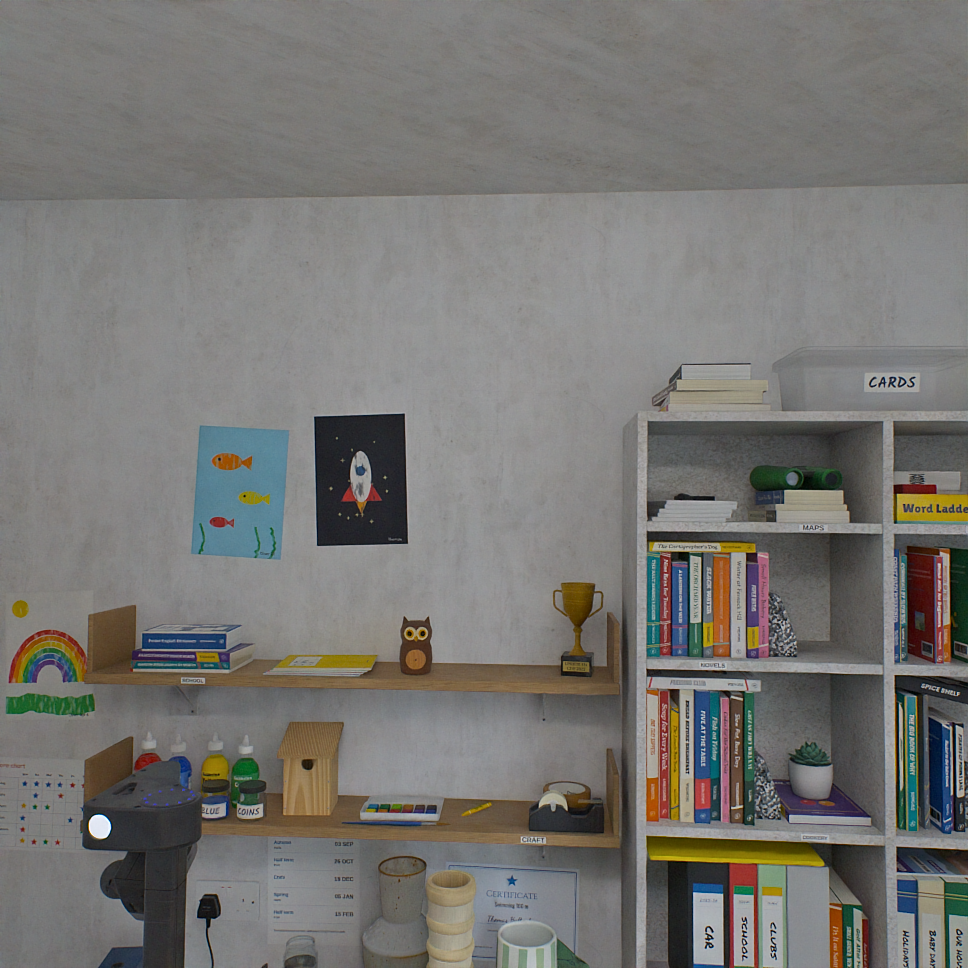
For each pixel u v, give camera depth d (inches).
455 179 73.60
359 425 77.30
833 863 72.22
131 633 77.42
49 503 79.16
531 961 61.02
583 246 76.30
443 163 70.28
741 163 69.94
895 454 73.03
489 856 75.63
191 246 78.79
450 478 76.65
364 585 76.96
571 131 64.25
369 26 50.75
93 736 78.36
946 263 74.11
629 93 58.46
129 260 79.17
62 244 79.64
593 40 52.02
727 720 63.67
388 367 77.27
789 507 64.22
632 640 65.78
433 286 77.16
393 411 77.15
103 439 78.95
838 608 71.02
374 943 68.09
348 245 77.78
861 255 74.61
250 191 76.91
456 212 77.16
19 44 53.42
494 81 56.97
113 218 79.36
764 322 75.05
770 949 62.72
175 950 40.62
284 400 77.86
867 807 64.71
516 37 51.75
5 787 78.78
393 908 68.54
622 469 75.61
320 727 74.52
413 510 76.81
